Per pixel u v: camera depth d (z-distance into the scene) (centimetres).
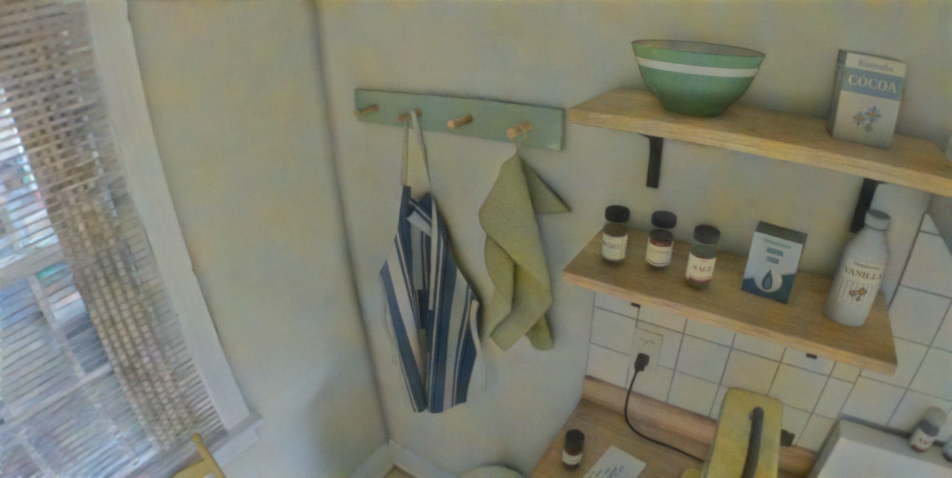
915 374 76.3
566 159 103.4
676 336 104.8
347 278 163.1
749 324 70.6
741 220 87.3
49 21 68.7
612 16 85.3
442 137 119.6
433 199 123.8
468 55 105.9
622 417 119.9
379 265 155.2
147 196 97.1
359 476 189.9
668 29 80.8
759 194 83.5
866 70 54.5
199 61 101.6
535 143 103.6
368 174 140.4
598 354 119.3
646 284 81.8
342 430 177.0
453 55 108.0
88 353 102.2
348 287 164.5
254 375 136.6
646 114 70.0
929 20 56.1
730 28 74.8
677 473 103.0
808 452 95.3
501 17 97.6
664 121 66.3
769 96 75.8
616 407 121.1
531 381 137.9
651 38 83.1
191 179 107.6
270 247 133.1
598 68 91.2
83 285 89.7
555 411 137.7
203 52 101.8
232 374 127.5
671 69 64.1
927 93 60.4
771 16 70.2
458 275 131.4
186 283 110.3
